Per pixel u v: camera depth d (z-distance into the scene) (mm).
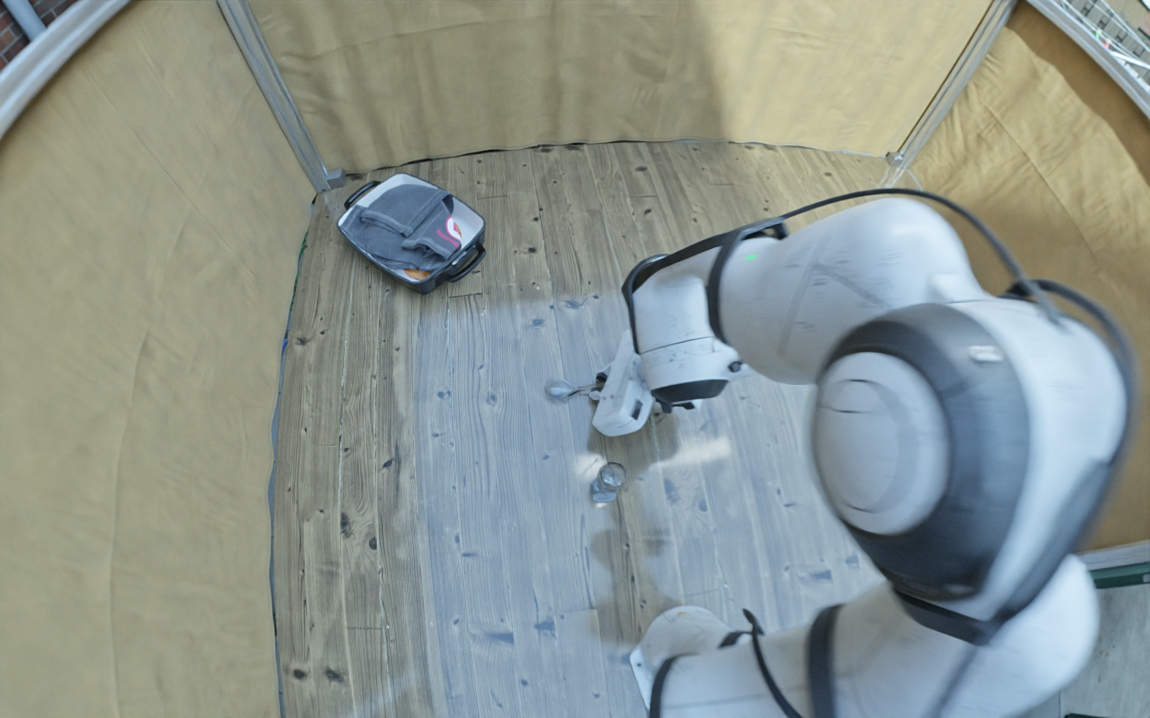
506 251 913
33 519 254
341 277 900
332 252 928
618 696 608
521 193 977
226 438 619
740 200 973
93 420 357
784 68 833
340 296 882
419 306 867
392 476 743
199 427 554
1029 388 96
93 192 344
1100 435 100
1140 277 414
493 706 604
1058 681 91
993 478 96
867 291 192
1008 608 100
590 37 767
